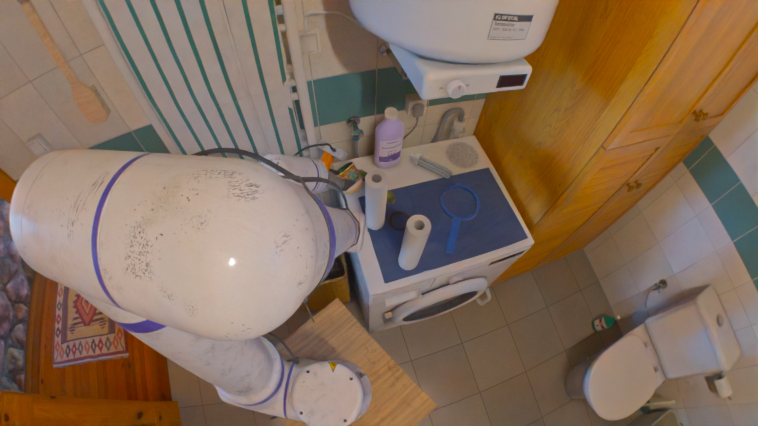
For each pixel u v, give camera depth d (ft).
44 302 5.150
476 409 4.760
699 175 3.262
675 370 3.427
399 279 3.139
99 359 4.731
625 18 1.598
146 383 4.653
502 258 3.415
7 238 4.735
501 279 5.558
